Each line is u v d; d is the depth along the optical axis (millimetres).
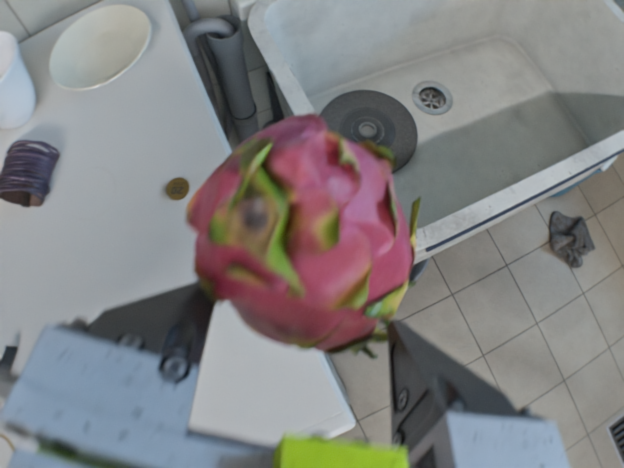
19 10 508
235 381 365
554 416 1221
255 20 612
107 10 471
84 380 99
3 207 415
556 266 1372
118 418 94
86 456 88
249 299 138
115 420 93
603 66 720
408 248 164
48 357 100
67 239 404
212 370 368
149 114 447
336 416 359
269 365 370
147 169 427
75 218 411
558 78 846
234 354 373
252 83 921
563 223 1412
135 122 444
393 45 826
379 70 876
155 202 416
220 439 116
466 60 896
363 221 129
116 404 98
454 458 113
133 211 413
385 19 756
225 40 664
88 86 435
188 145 434
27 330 375
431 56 895
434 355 165
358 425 1229
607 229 1411
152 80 461
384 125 833
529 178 533
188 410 103
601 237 1402
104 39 478
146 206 414
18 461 77
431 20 802
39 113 452
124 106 451
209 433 116
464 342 1301
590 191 1456
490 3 816
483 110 856
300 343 151
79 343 107
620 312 1318
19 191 419
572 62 790
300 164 112
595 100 775
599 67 730
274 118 1056
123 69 443
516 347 1293
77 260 398
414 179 808
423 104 872
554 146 833
